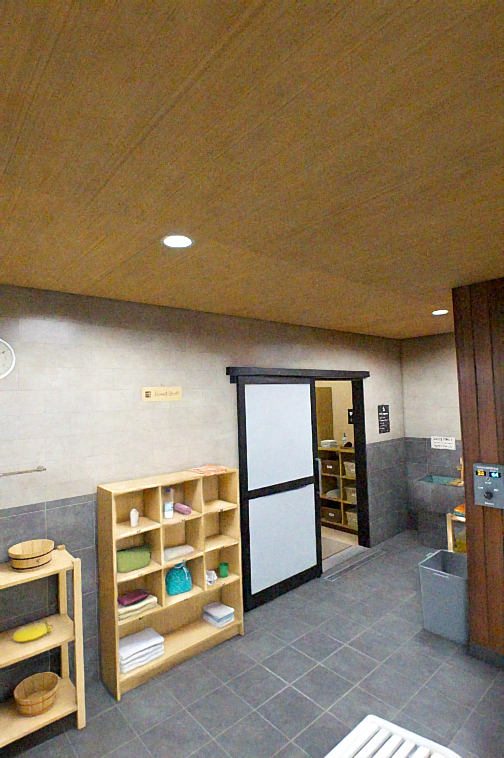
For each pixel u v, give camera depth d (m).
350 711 2.257
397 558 4.387
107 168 1.235
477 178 1.359
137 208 1.505
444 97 0.974
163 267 2.192
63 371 2.571
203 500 2.905
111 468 2.739
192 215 1.581
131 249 1.913
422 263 2.263
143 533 2.851
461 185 1.405
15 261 2.006
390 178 1.350
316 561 4.019
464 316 2.764
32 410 2.436
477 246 2.014
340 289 2.777
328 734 2.103
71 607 2.505
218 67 0.866
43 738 2.116
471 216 1.661
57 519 2.489
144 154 1.172
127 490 2.529
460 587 2.824
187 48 0.814
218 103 0.976
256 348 3.704
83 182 1.309
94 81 0.890
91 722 2.227
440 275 2.508
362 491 4.788
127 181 1.315
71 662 2.480
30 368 2.443
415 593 3.595
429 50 0.834
